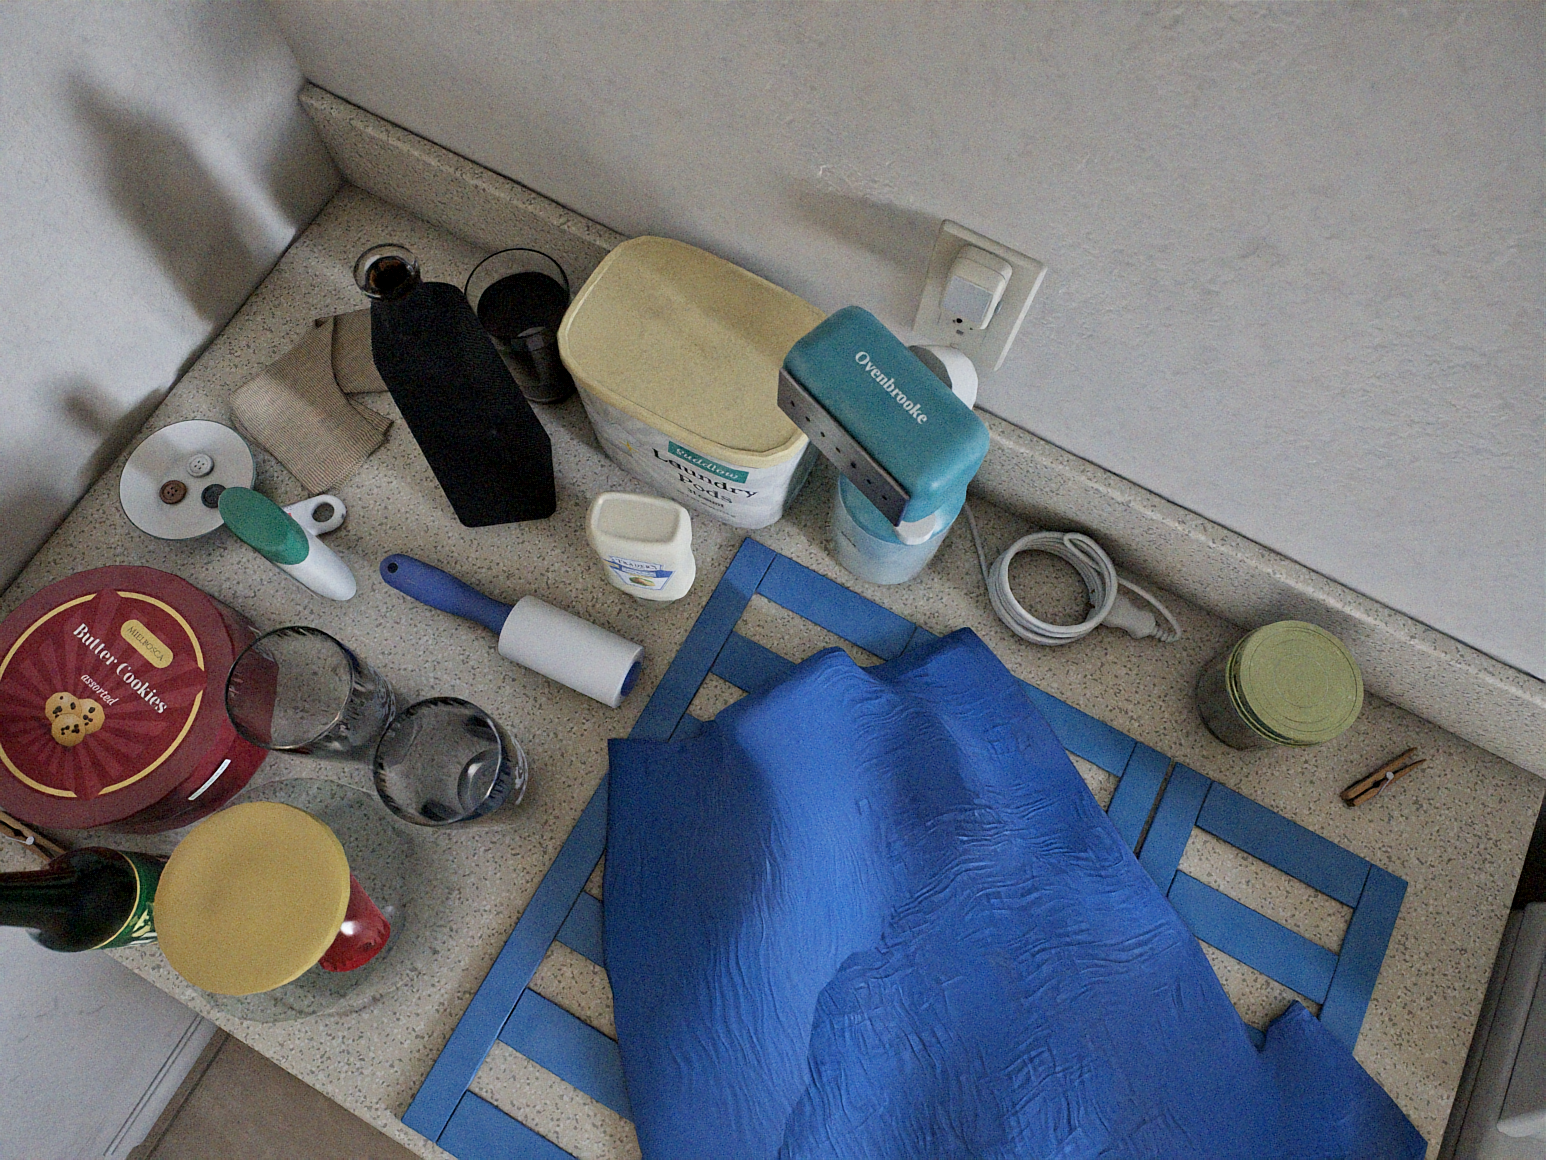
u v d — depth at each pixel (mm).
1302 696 669
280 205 843
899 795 718
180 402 821
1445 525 585
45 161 643
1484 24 349
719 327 680
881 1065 664
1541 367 459
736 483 700
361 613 769
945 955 692
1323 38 381
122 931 596
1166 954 693
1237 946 702
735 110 581
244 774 716
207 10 696
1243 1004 695
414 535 789
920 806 712
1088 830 711
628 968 668
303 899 552
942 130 515
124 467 775
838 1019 662
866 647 763
